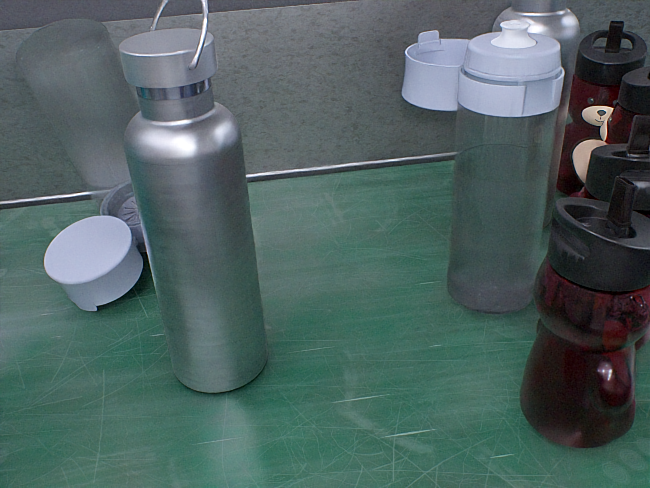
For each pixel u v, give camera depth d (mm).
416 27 730
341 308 577
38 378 522
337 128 778
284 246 665
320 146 787
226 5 1606
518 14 571
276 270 630
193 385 495
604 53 649
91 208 751
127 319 579
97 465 448
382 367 514
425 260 633
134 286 620
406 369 511
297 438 459
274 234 685
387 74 753
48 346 553
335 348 534
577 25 571
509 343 530
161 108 394
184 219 416
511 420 463
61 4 1552
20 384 517
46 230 714
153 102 393
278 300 591
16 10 1545
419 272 617
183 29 413
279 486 427
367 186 763
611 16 756
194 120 401
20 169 749
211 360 478
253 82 736
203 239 426
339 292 597
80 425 479
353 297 590
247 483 430
